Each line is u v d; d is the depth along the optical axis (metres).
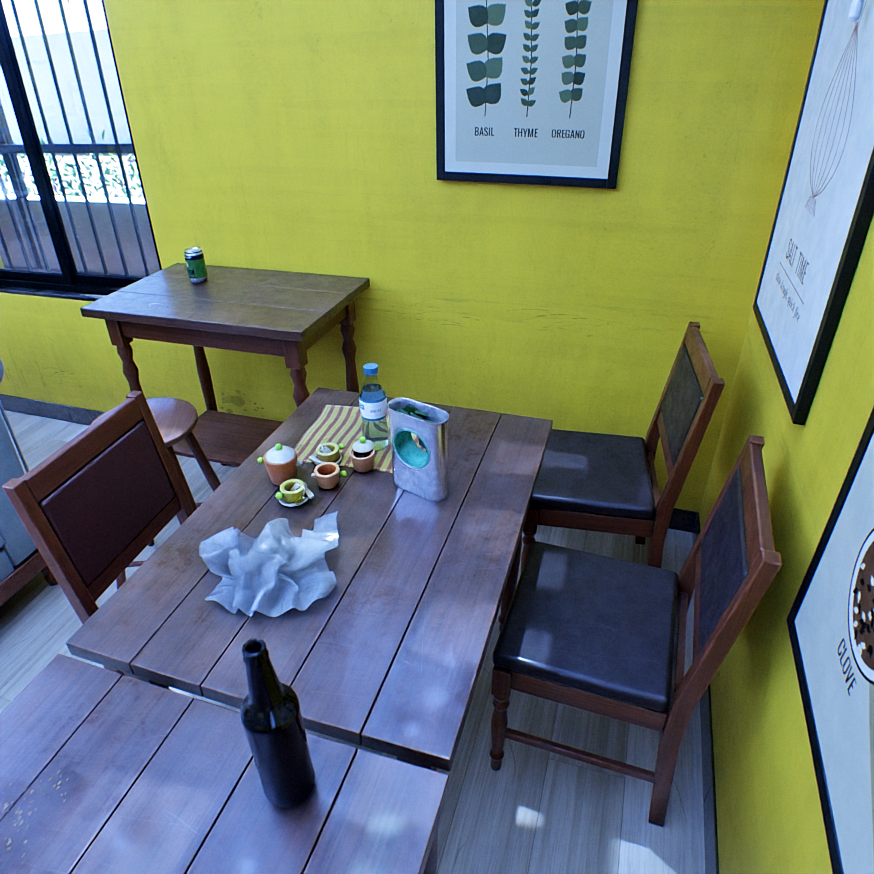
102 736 0.886
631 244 1.933
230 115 2.100
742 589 1.067
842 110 1.189
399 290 2.250
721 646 1.131
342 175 2.094
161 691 0.952
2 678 1.848
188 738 0.885
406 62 1.855
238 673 0.981
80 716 0.913
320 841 0.765
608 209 1.901
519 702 1.781
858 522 0.865
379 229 2.154
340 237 2.212
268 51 1.954
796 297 1.358
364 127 1.991
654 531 1.826
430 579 1.155
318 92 1.976
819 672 0.915
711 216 1.823
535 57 1.731
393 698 0.941
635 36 1.651
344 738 0.910
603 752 1.646
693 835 1.456
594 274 2.014
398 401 1.333
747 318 1.939
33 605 2.104
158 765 0.849
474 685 0.973
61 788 0.818
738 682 1.423
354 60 1.895
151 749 0.869
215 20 1.951
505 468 1.455
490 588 1.133
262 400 2.708
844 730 0.797
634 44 1.661
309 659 1.004
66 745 0.872
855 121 1.104
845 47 1.212
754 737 1.234
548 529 2.425
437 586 1.139
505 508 1.330
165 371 2.793
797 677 0.993
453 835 1.471
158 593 1.128
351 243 2.211
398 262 2.196
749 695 1.320
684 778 1.578
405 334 2.334
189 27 1.986
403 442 1.357
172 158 2.246
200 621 1.072
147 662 0.998
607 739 1.677
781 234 1.576
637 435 2.261
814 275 1.245
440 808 0.809
